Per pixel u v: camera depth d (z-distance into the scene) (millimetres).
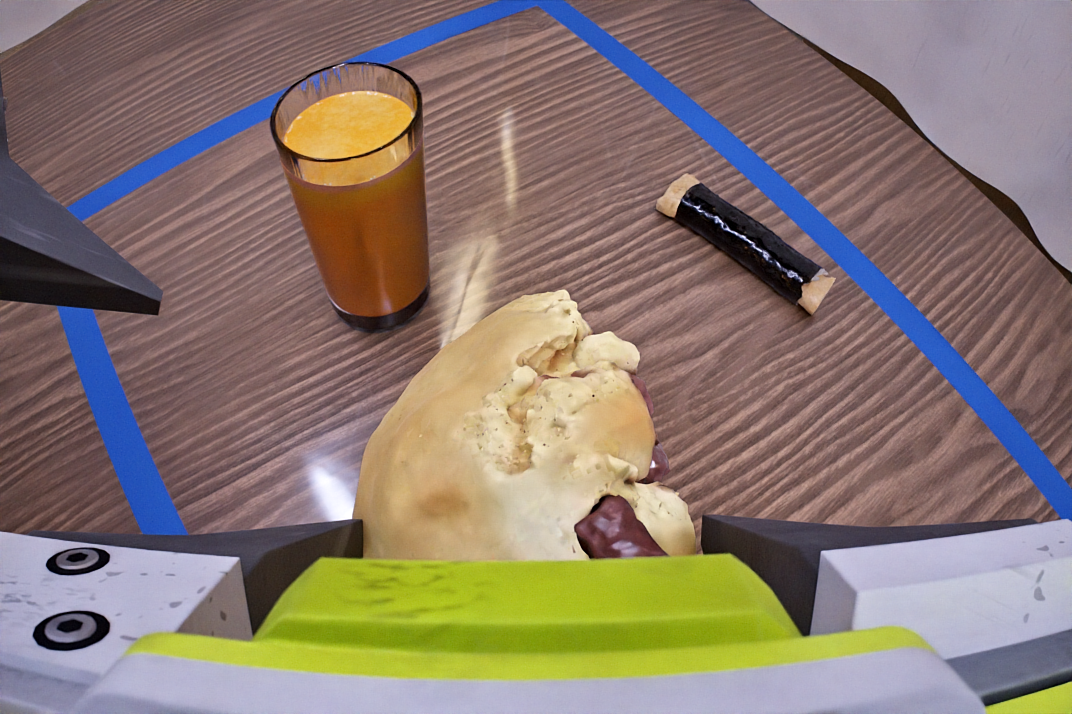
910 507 386
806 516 383
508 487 121
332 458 391
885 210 500
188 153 502
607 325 439
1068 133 440
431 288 447
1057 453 405
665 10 609
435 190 487
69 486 371
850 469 398
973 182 573
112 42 582
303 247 460
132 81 549
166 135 513
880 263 474
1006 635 68
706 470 395
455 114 525
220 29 584
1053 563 67
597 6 606
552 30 584
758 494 389
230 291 442
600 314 443
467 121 522
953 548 75
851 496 389
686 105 541
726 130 530
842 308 453
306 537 105
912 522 382
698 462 398
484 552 121
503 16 592
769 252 444
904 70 548
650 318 443
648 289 453
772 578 95
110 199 479
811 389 423
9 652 51
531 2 604
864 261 474
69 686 50
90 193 483
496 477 122
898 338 444
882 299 458
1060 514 383
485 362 135
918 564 72
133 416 396
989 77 464
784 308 451
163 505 371
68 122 525
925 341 443
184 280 445
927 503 388
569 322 137
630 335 436
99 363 412
